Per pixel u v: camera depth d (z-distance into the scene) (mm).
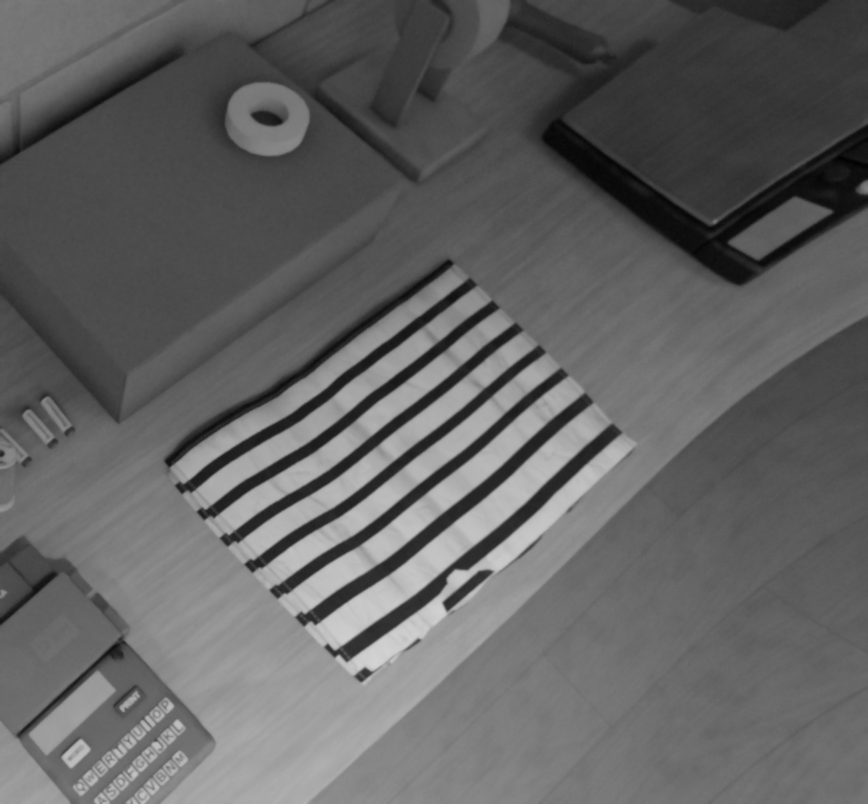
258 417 734
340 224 710
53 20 697
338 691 660
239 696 660
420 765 1491
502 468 716
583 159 822
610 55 864
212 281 691
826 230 774
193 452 723
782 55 828
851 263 791
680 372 756
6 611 661
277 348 770
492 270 798
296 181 726
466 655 668
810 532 1633
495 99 877
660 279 793
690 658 1547
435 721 1518
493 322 766
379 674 664
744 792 1465
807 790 1469
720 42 840
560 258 803
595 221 818
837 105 803
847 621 1571
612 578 1605
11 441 730
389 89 809
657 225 801
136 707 625
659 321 776
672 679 1533
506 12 714
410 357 755
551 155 849
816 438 1704
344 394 744
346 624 669
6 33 675
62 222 714
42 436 733
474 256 804
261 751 645
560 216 821
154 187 725
